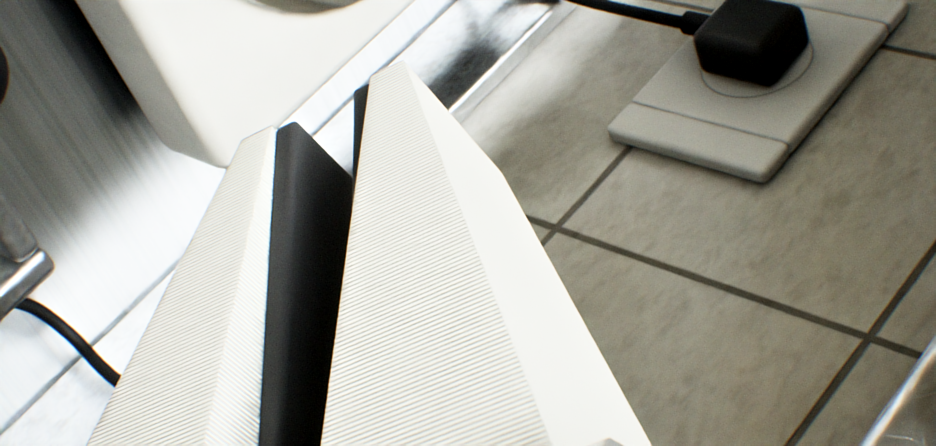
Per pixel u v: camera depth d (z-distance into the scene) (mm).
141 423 93
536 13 726
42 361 635
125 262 653
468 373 79
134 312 658
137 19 554
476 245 88
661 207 613
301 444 94
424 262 89
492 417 76
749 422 518
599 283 593
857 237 565
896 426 159
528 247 106
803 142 613
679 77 657
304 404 96
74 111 613
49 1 591
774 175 605
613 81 686
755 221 589
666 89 654
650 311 572
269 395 95
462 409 77
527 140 675
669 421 530
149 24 556
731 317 556
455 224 90
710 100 639
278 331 98
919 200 568
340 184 115
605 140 657
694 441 520
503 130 686
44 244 620
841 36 641
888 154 592
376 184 98
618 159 644
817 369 525
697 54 643
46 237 619
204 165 670
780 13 627
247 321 98
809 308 547
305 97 622
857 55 629
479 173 107
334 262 108
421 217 92
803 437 506
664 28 703
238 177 110
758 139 611
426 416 79
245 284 100
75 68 608
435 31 744
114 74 622
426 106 104
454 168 98
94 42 611
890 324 529
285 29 603
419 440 78
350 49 632
